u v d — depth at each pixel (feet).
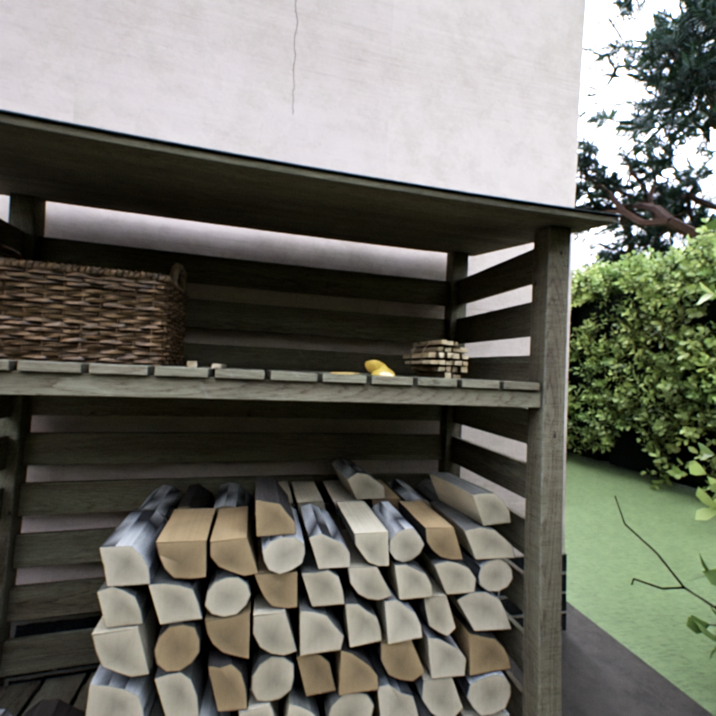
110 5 4.356
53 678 3.910
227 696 2.850
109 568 2.699
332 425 4.817
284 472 4.675
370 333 4.711
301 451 4.497
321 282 4.586
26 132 2.281
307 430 4.746
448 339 4.884
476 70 5.352
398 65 5.098
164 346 3.027
